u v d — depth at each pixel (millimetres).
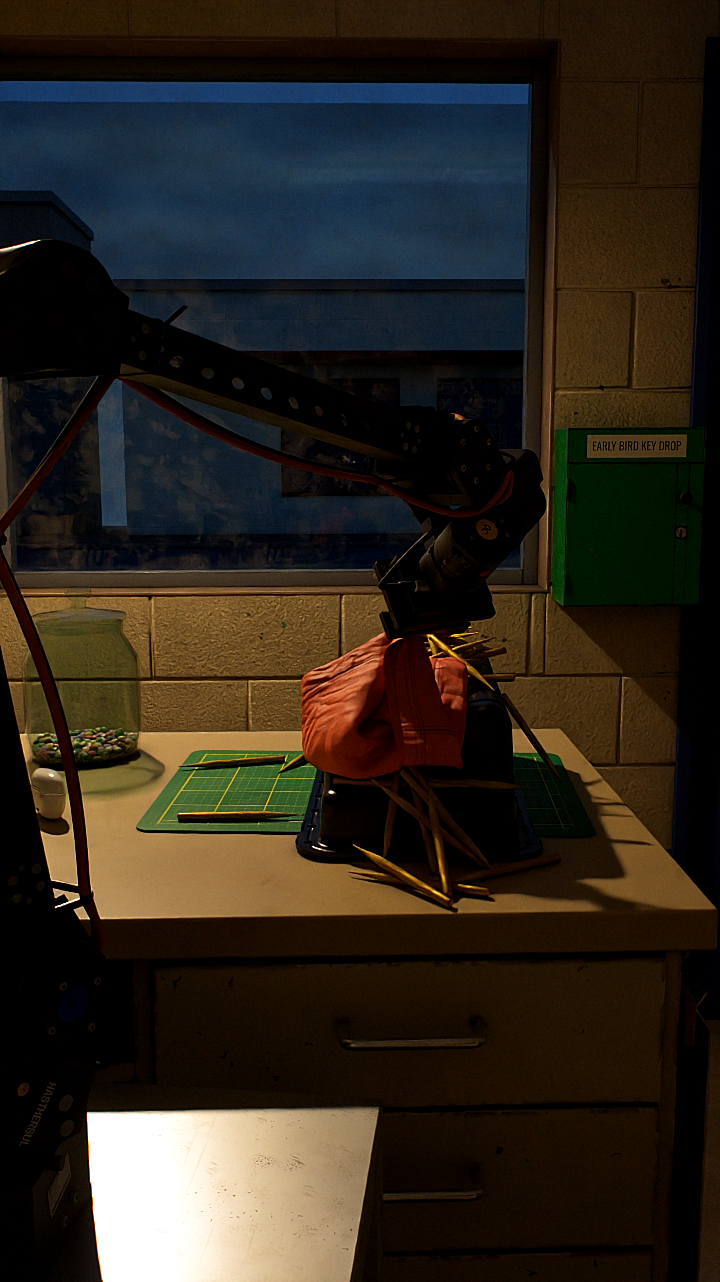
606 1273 941
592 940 889
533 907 893
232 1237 662
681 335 2294
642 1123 920
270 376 741
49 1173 630
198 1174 720
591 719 2419
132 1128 770
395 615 995
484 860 971
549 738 1433
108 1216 681
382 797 1015
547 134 2318
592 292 2275
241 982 889
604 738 2426
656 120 2225
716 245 2255
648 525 2227
